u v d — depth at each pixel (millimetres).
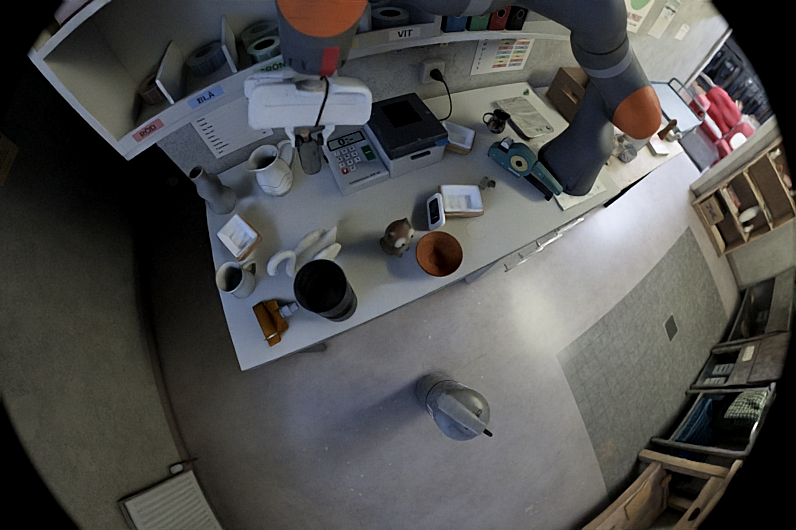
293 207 761
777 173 695
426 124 694
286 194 774
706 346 1364
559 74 893
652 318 1494
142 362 1228
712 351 1314
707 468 537
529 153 713
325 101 359
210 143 687
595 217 1783
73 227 943
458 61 800
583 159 663
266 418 1320
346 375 1424
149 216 1777
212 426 1276
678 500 685
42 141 678
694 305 1508
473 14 282
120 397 924
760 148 882
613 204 1834
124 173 1563
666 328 1459
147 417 1045
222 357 1433
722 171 1472
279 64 390
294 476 1201
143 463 822
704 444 888
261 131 753
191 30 373
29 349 466
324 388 1396
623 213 1807
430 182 791
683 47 911
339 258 709
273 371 1419
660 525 655
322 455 1257
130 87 369
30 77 460
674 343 1409
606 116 530
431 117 705
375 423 1331
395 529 1087
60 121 819
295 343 633
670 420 1189
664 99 1143
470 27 461
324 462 1242
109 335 1037
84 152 1084
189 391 1342
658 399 1269
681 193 1942
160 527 590
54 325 662
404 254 713
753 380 633
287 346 630
